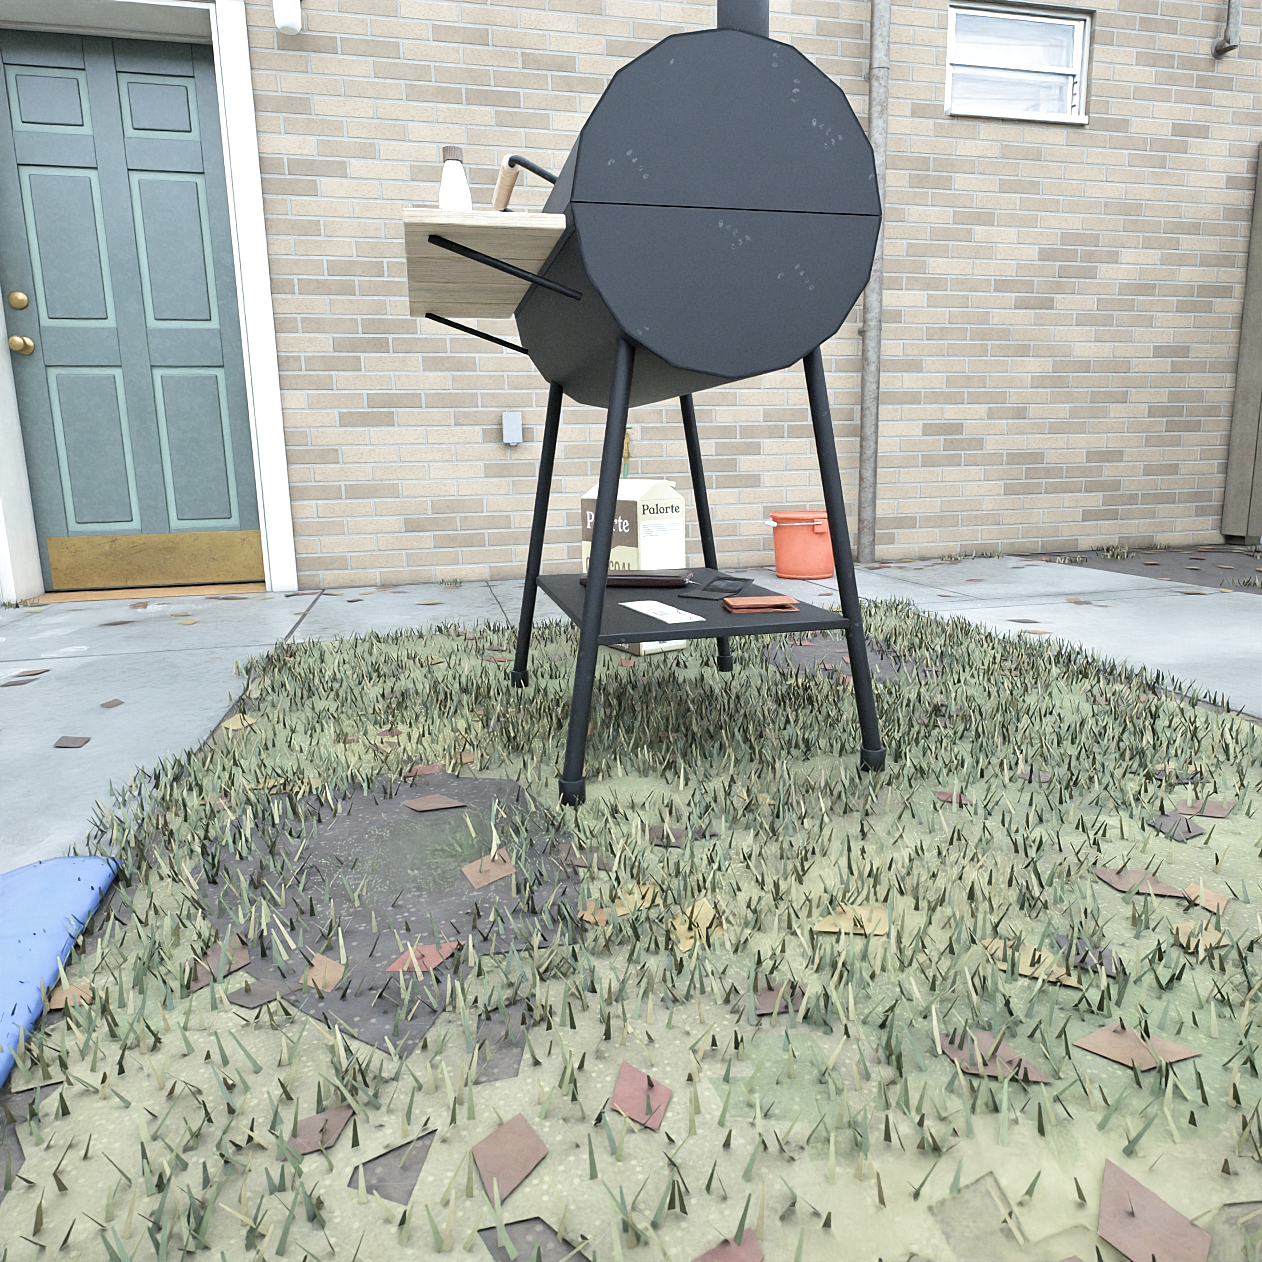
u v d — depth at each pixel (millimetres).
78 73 3204
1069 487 4146
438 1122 646
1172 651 2092
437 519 3508
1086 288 3987
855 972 822
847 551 1281
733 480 3762
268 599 3213
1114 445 4162
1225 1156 601
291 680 1985
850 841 1101
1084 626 2411
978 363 3929
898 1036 730
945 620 2539
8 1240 554
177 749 1516
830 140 1150
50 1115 661
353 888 1002
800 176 1149
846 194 1167
